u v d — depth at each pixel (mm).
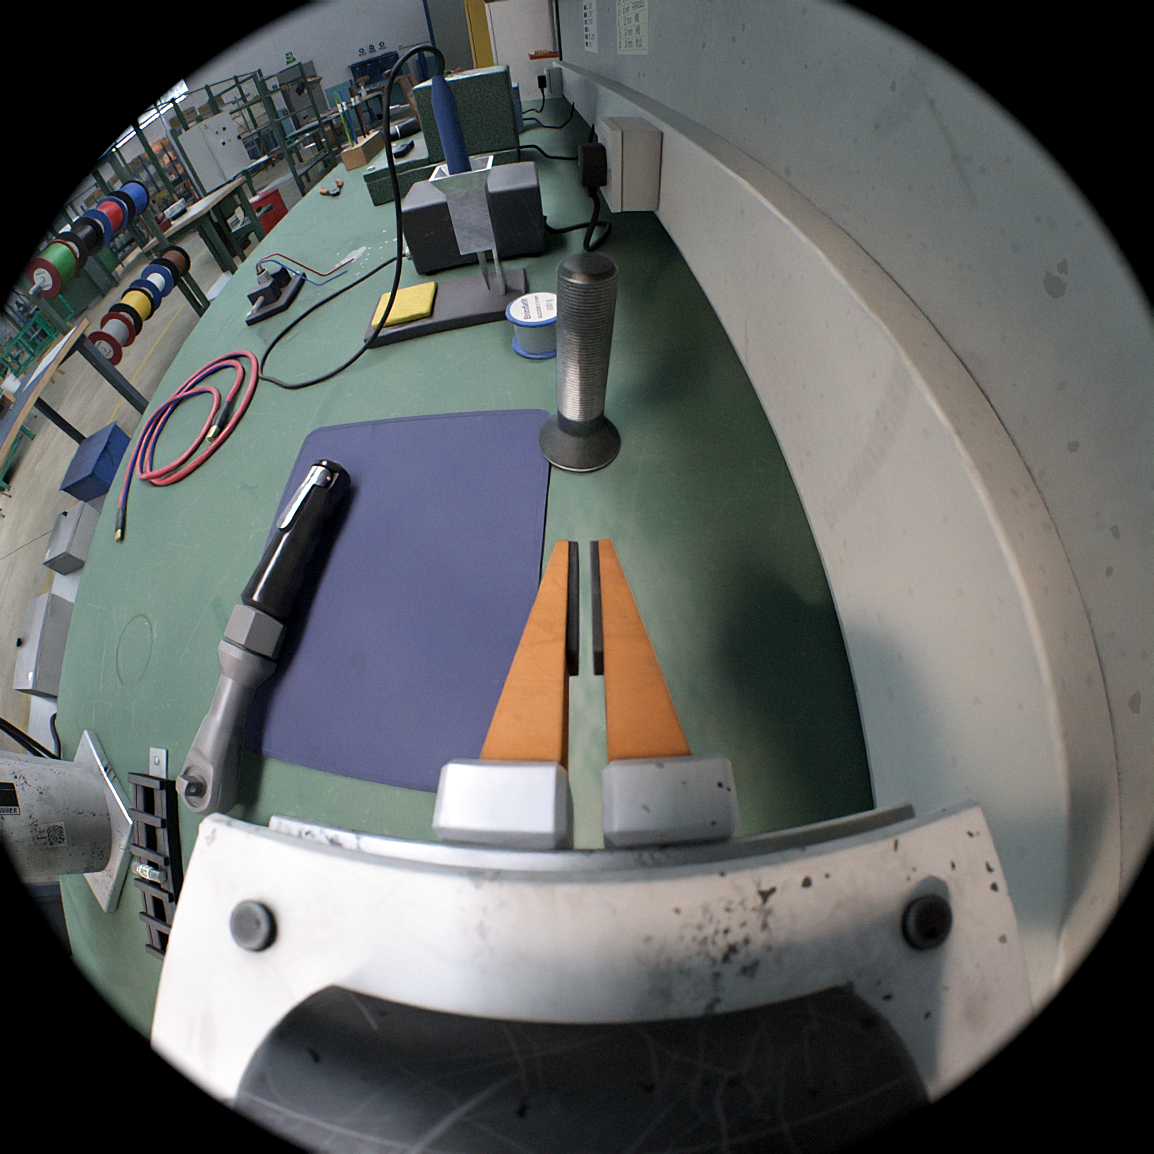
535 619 80
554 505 274
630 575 254
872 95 81
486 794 52
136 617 262
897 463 123
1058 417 73
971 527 93
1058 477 78
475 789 52
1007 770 77
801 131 136
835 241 137
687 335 334
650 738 59
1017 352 81
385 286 402
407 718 225
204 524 291
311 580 260
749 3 98
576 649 77
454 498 277
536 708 65
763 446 285
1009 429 94
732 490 272
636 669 70
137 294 1125
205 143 1137
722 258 223
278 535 236
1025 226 57
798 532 259
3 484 1763
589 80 426
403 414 314
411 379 330
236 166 1466
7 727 138
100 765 199
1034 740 68
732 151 195
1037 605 73
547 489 279
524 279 360
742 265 201
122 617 263
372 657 239
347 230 503
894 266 124
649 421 297
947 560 105
